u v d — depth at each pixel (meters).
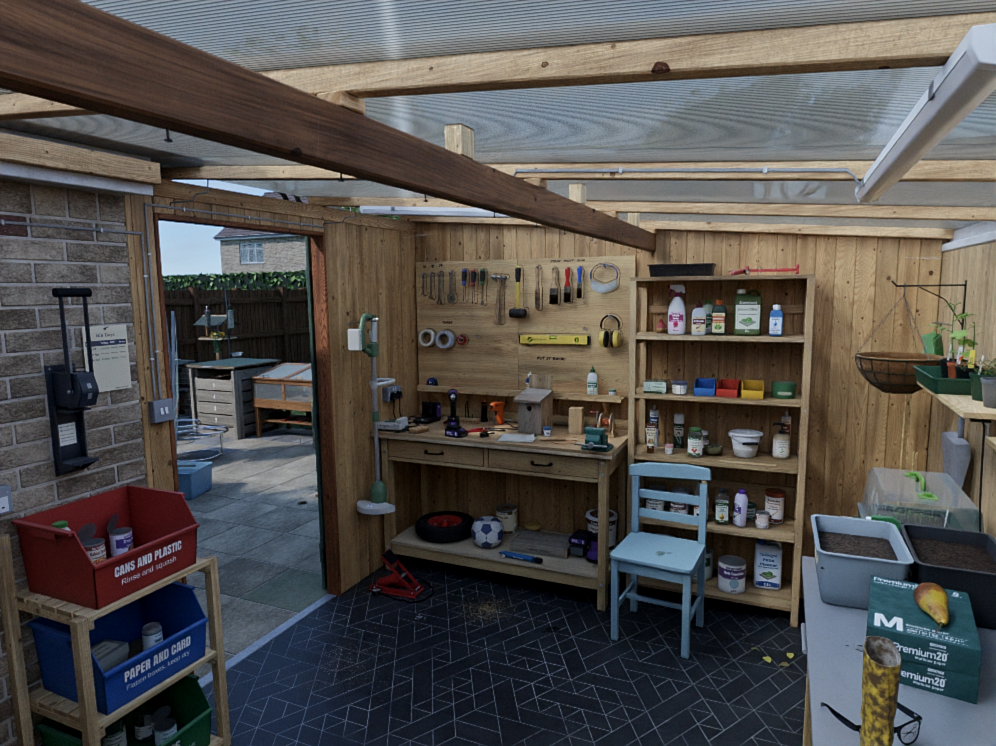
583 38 0.938
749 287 3.687
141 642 2.545
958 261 2.983
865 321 3.474
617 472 4.136
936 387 2.243
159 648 2.295
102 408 2.481
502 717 2.764
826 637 1.623
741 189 2.344
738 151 1.673
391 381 3.921
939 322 3.162
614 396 3.927
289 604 3.790
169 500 2.470
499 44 0.984
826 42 0.828
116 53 0.743
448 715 2.781
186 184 2.769
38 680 2.298
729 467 3.502
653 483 4.049
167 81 0.805
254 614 3.675
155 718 2.476
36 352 2.251
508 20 0.887
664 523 3.684
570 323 4.103
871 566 1.725
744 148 1.631
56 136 2.069
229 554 4.536
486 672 3.092
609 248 3.982
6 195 2.138
